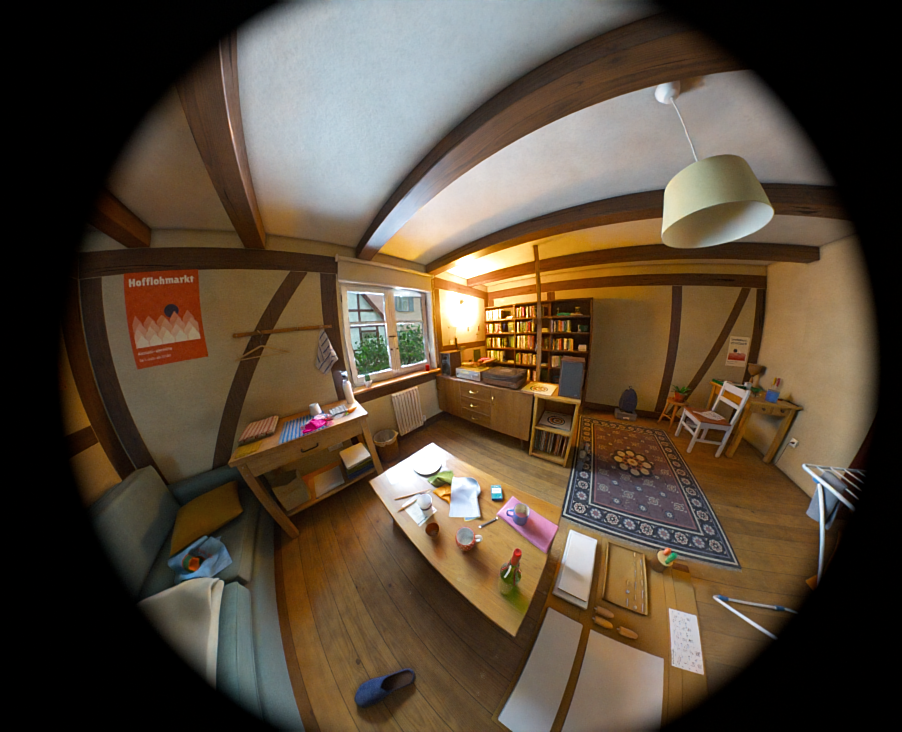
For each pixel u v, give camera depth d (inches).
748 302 28.99
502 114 11.40
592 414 89.37
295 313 39.56
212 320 20.89
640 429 65.05
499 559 18.50
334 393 52.58
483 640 11.95
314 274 41.98
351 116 10.39
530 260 77.07
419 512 27.68
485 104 11.48
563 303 95.85
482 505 29.37
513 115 11.41
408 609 16.67
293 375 40.94
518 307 113.56
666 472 37.47
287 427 32.83
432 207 37.30
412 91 9.05
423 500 28.28
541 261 75.14
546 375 108.69
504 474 55.57
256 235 22.15
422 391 87.89
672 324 58.13
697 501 23.25
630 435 62.87
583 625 11.22
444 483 35.16
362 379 64.54
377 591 19.02
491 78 7.91
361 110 10.00
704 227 9.94
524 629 13.01
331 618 11.62
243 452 20.10
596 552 23.82
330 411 43.79
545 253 67.64
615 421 77.48
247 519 16.28
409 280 72.95
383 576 22.37
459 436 82.22
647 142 11.04
